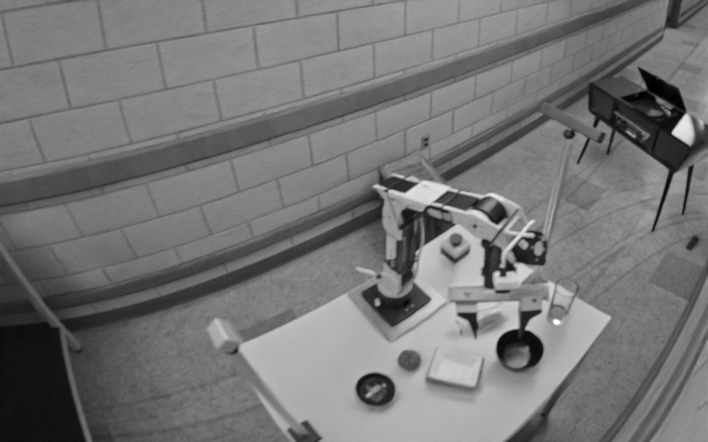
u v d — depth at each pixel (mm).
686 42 6103
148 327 1084
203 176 1402
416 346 767
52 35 892
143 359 895
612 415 1012
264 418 870
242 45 1469
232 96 1468
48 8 871
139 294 1144
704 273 1495
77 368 602
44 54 871
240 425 791
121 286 1058
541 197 2535
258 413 885
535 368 712
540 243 595
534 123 3421
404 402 604
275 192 1686
